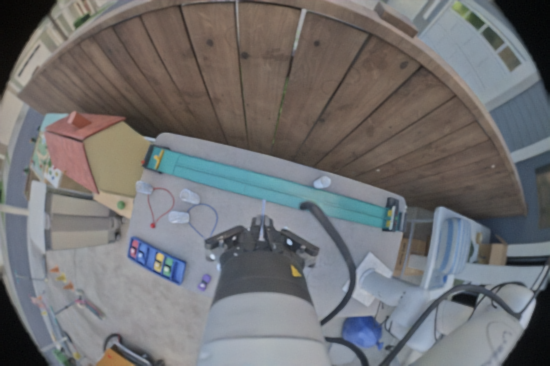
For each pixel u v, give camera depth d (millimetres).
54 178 688
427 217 1339
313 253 172
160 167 602
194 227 586
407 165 710
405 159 667
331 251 621
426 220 864
